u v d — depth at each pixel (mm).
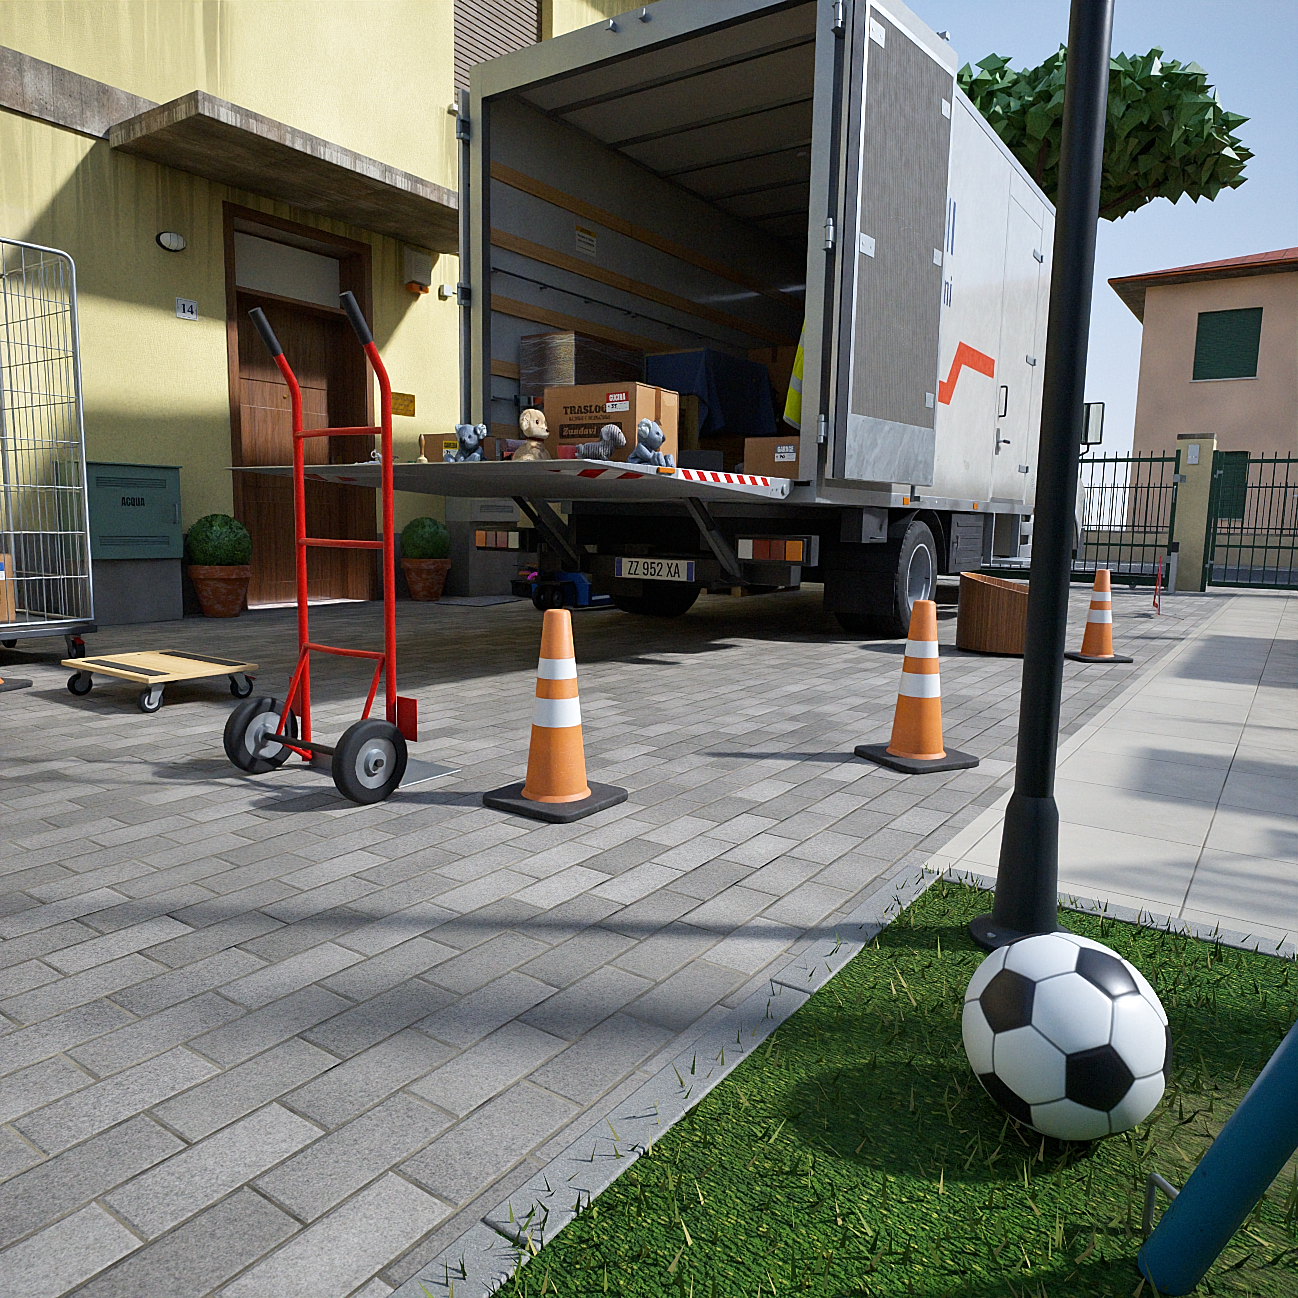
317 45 6566
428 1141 1038
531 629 5716
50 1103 1091
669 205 6811
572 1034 1258
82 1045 1210
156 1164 993
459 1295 828
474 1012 1309
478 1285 839
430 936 1541
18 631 3954
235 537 5923
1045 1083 987
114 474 5441
